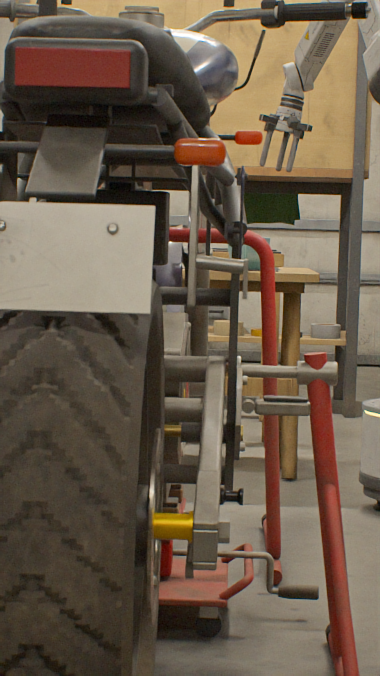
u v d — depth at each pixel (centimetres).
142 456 181.6
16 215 140.5
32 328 139.1
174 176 276.8
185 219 720.9
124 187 214.7
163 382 182.3
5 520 130.8
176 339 229.5
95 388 135.8
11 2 259.9
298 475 395.8
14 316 142.0
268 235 722.7
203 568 156.9
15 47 149.6
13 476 131.4
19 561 130.2
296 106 381.5
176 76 169.6
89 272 138.7
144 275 138.5
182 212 723.3
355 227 516.5
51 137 151.6
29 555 130.2
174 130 170.2
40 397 134.1
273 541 278.0
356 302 518.6
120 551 133.2
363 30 343.7
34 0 516.2
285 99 381.9
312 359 214.0
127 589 134.0
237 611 253.1
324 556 217.1
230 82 236.6
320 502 216.2
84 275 138.7
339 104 515.4
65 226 140.1
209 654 227.0
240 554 247.4
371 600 263.3
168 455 228.0
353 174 515.2
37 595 130.4
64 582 130.5
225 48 239.3
